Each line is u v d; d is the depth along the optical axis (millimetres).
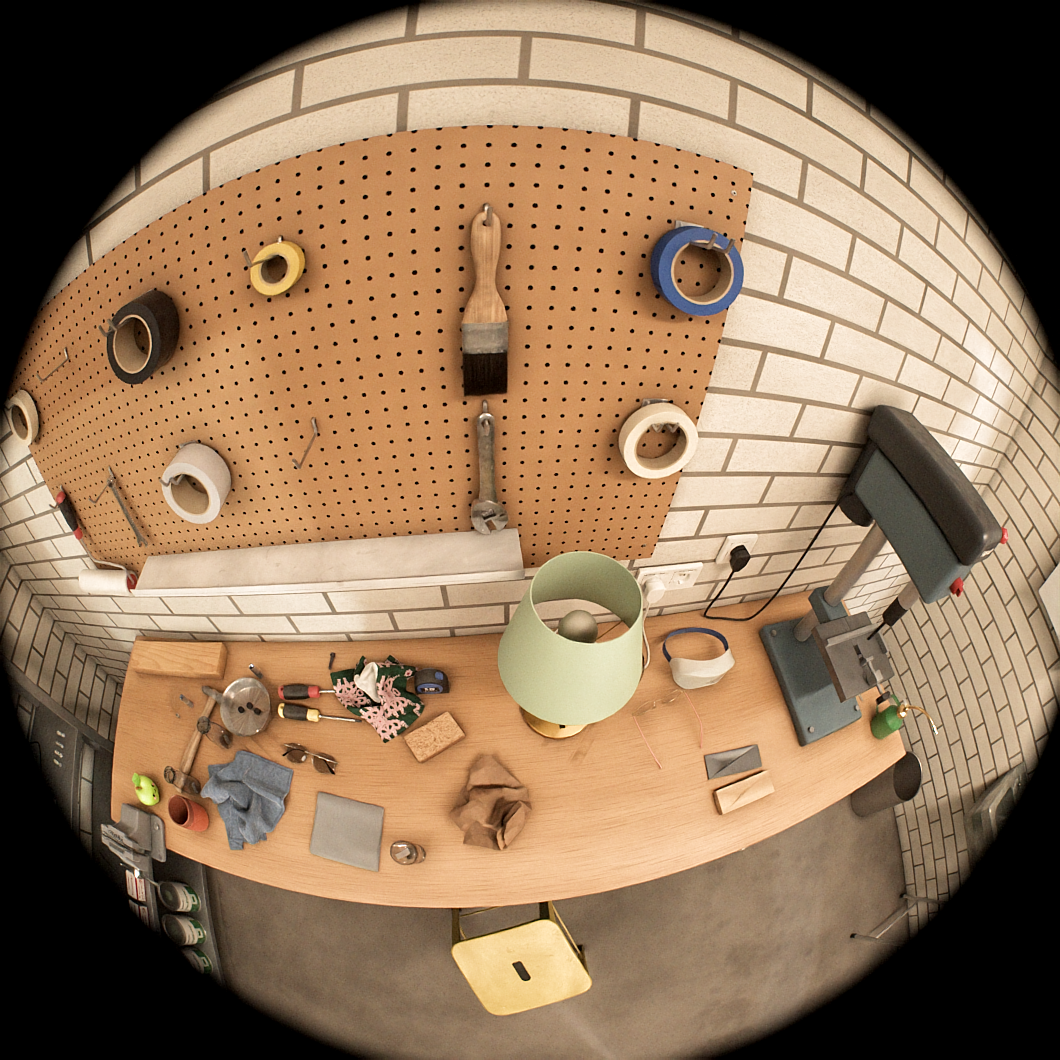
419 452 575
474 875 620
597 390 542
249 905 911
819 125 232
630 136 301
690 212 362
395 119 254
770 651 955
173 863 832
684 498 751
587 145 297
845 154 259
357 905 1067
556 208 356
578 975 584
